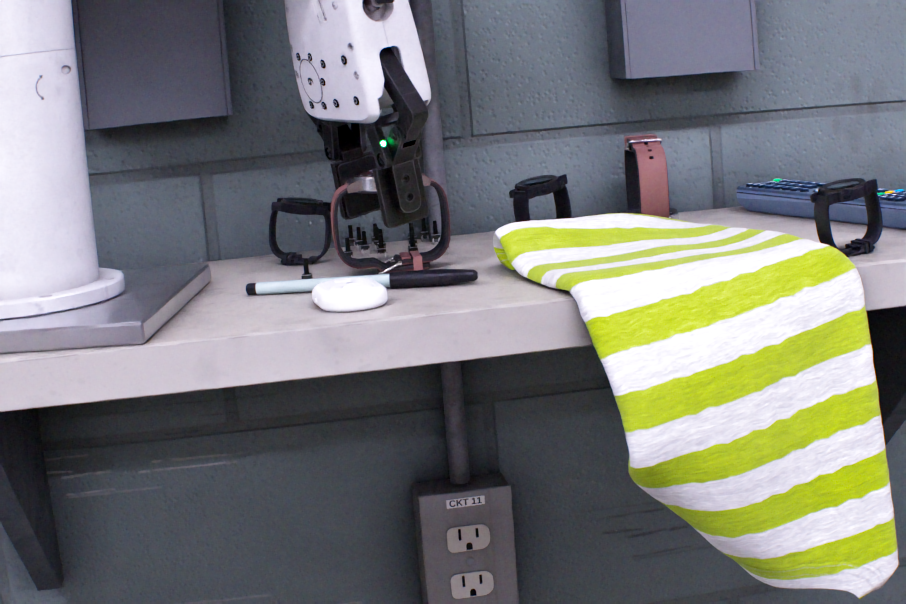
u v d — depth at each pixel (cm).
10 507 96.4
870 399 86.7
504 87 112.4
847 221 103.8
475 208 113.5
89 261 89.8
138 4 102.5
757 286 84.9
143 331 81.3
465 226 113.6
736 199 116.9
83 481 111.9
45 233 86.7
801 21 115.4
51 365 80.4
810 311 85.1
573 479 118.4
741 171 116.6
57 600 113.1
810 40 115.8
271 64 109.2
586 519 119.1
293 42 96.6
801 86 116.3
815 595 123.9
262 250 111.4
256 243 111.2
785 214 109.6
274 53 109.1
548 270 88.9
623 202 115.4
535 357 116.2
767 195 109.9
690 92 114.8
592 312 83.4
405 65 91.6
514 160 113.4
